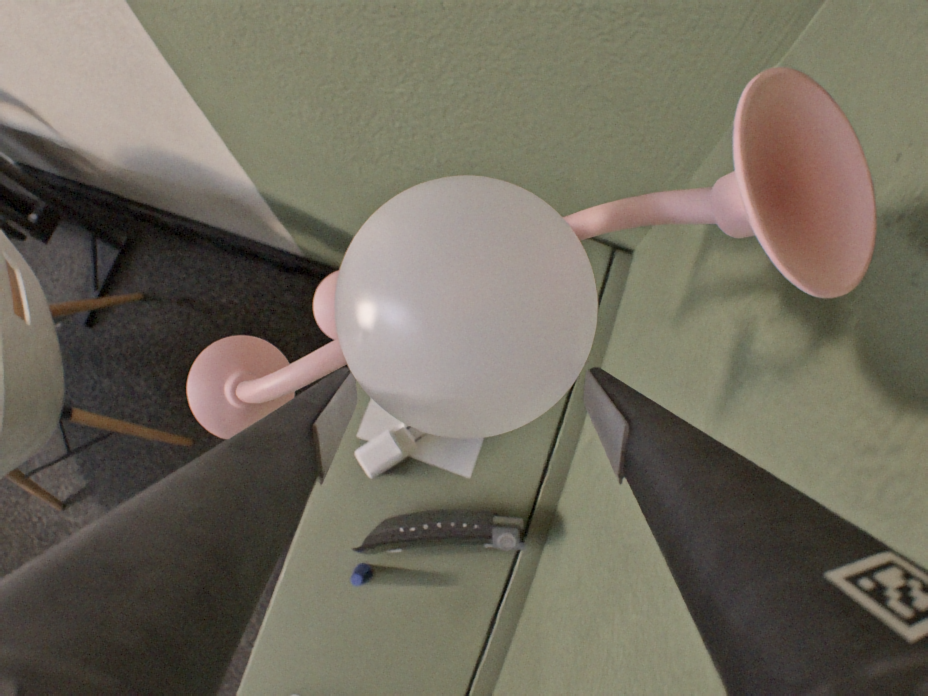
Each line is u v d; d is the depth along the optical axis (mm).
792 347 242
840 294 112
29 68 794
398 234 124
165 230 1513
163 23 578
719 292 363
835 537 69
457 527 557
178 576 65
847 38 264
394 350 123
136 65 693
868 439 168
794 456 210
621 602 339
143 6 553
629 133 517
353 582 594
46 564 63
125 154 1073
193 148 925
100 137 1020
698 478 90
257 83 653
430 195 129
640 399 128
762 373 264
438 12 448
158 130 895
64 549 67
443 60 508
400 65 536
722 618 68
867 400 175
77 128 1010
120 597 59
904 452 148
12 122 1102
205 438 1398
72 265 1506
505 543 550
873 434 166
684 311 429
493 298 118
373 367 130
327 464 124
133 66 698
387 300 122
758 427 249
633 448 112
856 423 177
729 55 382
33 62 768
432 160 702
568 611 446
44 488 1355
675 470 95
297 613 624
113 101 832
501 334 119
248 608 78
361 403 684
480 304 117
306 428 116
